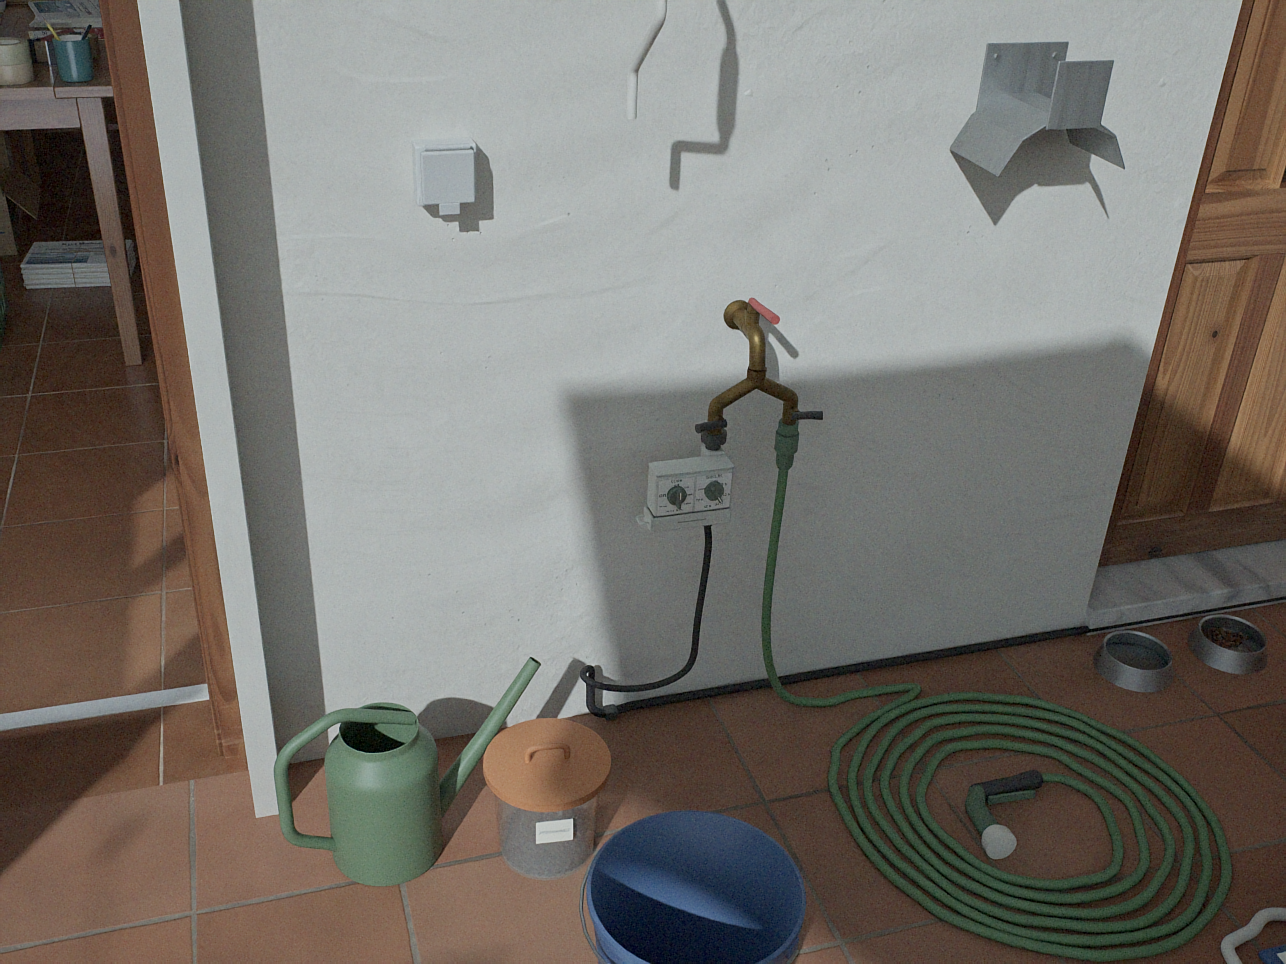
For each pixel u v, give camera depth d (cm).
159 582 263.3
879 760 224.3
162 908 191.5
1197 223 234.3
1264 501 275.8
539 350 195.4
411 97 171.8
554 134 180.0
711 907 181.1
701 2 177.1
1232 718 240.0
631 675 232.3
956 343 217.9
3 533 276.5
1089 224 214.1
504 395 197.4
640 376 202.8
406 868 196.2
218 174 169.3
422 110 173.0
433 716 223.4
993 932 192.2
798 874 166.5
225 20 160.6
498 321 191.2
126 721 226.6
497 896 196.1
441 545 207.1
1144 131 208.5
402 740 203.6
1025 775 219.4
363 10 164.8
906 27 187.7
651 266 194.2
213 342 168.0
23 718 225.6
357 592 206.7
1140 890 202.6
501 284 188.5
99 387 338.0
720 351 205.0
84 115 315.6
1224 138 228.3
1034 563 248.7
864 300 208.3
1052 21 194.2
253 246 175.2
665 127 184.3
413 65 169.9
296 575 201.9
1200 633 256.5
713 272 197.8
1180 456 261.9
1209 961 191.1
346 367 187.6
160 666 240.1
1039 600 254.1
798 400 214.0
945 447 228.2
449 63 171.1
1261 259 242.8
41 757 218.0
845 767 224.1
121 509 286.8
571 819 192.8
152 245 171.1
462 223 182.3
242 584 186.6
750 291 201.3
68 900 192.1
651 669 233.0
